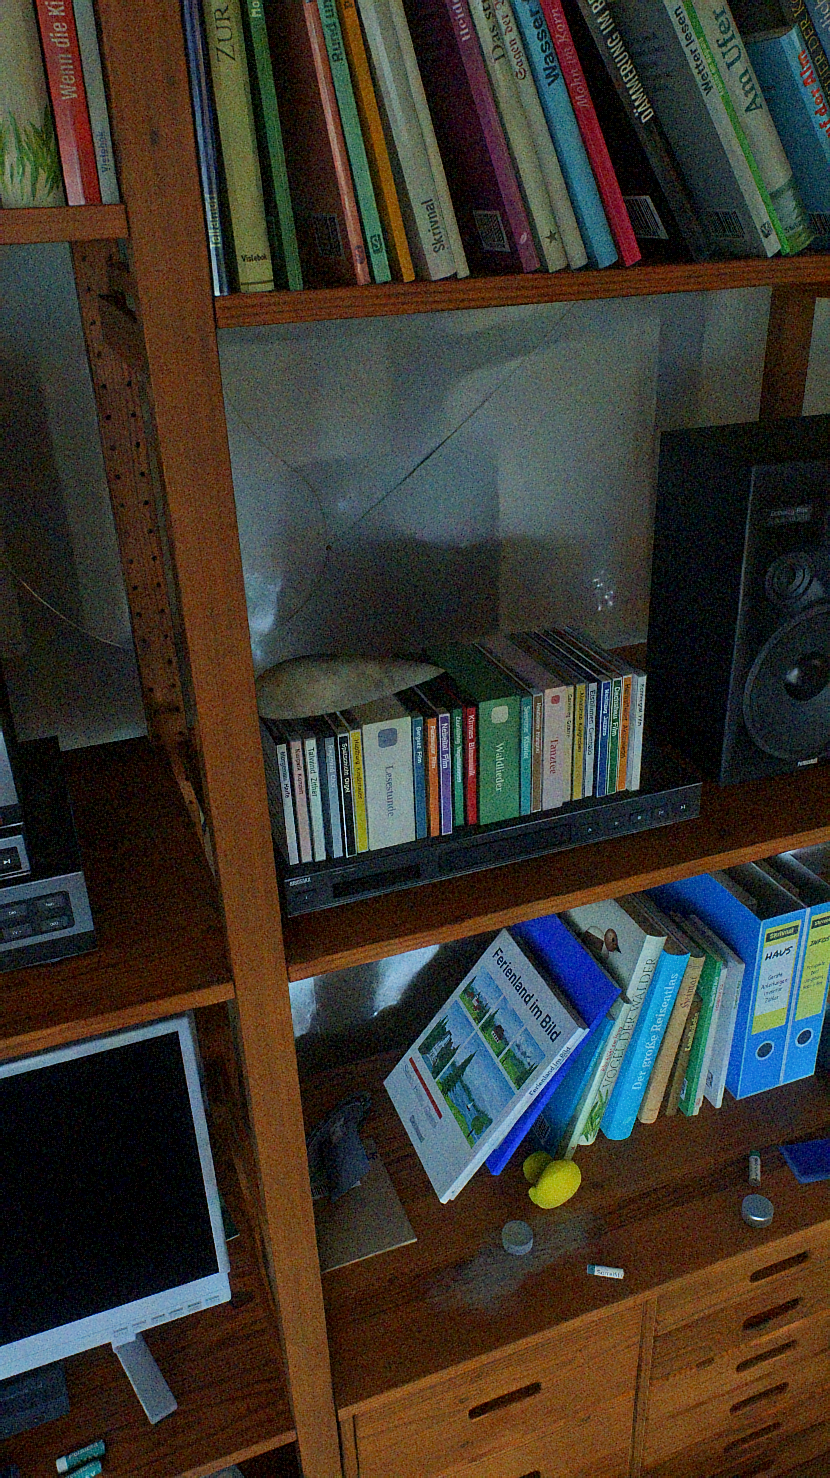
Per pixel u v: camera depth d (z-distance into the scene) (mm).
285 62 712
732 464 1040
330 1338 1268
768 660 1108
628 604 1623
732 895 1481
